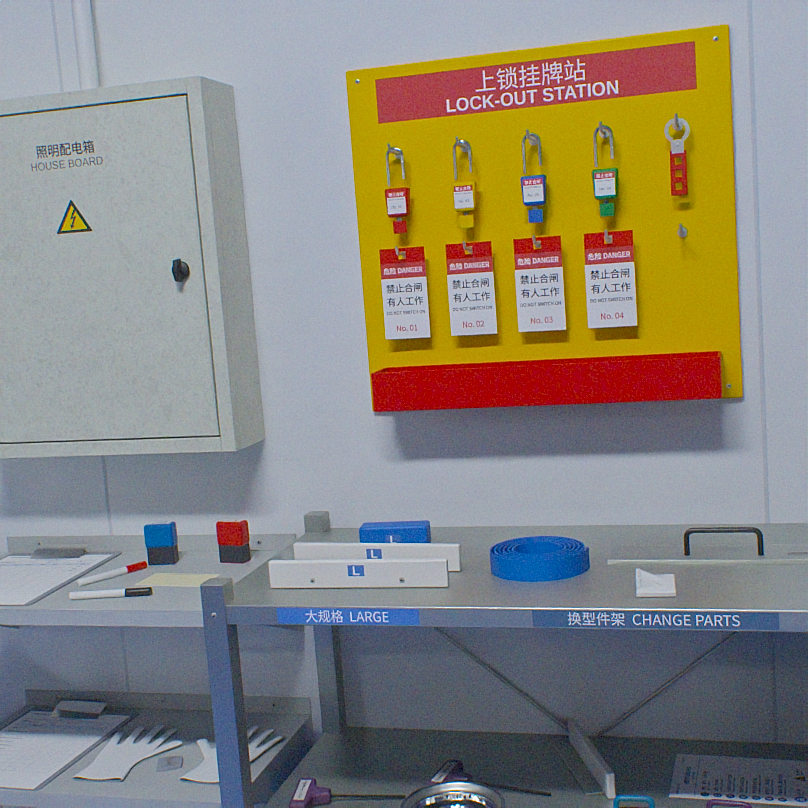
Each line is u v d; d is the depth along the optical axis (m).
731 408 1.843
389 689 2.067
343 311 1.988
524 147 1.830
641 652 1.938
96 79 2.009
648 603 1.491
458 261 1.885
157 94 1.879
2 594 1.914
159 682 2.188
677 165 1.772
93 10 2.027
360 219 1.944
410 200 1.917
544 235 1.868
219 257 1.900
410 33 1.890
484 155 1.875
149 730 2.093
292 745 2.018
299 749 2.049
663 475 1.886
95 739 2.063
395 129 1.907
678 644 1.920
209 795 1.816
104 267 1.948
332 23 1.921
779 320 1.805
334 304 1.990
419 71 1.883
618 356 1.862
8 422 2.040
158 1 1.994
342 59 1.925
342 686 2.081
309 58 1.939
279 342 2.026
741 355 1.827
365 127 1.919
